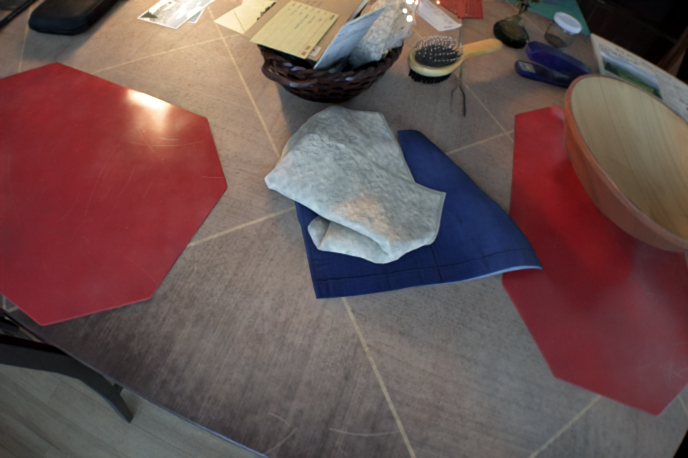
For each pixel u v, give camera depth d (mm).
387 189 436
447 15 691
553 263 412
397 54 484
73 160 454
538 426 320
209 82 539
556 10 981
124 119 492
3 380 974
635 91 473
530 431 318
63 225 406
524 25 712
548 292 392
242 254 403
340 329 367
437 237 422
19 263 379
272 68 489
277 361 349
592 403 330
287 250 408
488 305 385
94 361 337
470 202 426
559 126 541
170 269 390
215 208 430
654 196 460
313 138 438
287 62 456
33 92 519
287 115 511
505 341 365
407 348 360
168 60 564
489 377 346
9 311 354
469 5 724
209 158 463
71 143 468
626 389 334
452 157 490
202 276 388
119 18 628
